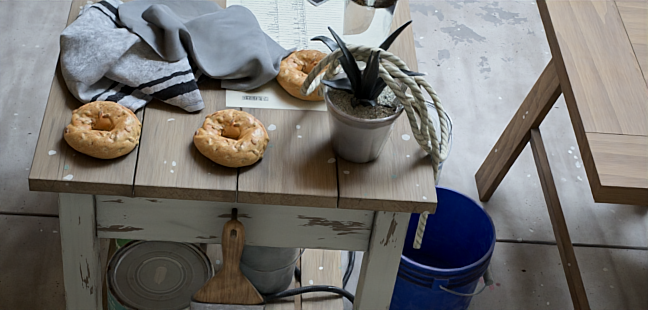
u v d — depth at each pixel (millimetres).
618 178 1541
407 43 1607
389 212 1417
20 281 2212
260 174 1367
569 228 2512
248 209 1421
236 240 1396
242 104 1462
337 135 1378
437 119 2454
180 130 1410
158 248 1775
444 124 1529
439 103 1536
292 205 1362
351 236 1463
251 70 1480
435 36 3003
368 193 1365
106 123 1376
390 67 1335
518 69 2937
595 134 1607
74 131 1349
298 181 1366
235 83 1481
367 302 1538
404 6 1676
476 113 2779
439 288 2080
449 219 2265
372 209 1372
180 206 1413
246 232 1450
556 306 2332
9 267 2235
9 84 2649
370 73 1324
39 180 1318
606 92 1685
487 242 2178
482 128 2738
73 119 1367
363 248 1480
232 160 1353
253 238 1459
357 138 1362
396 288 2138
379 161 1411
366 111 1351
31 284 2209
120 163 1352
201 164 1368
